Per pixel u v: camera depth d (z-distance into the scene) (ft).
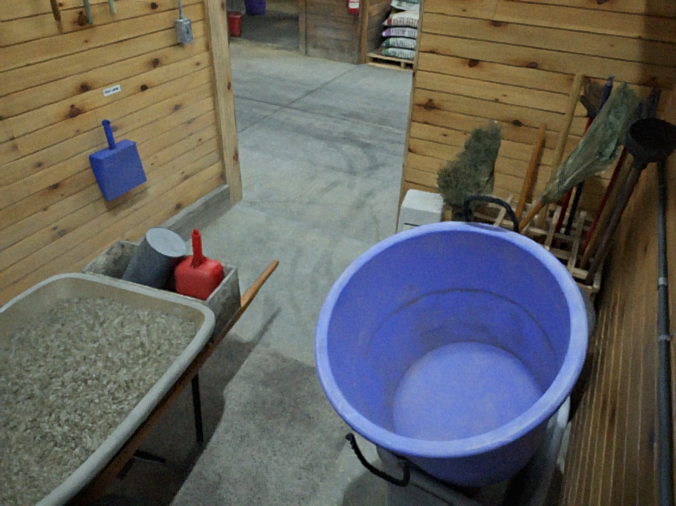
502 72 7.714
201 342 5.416
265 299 9.277
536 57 7.405
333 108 17.426
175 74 9.290
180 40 9.051
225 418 7.164
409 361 4.655
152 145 9.276
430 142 8.804
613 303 6.179
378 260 3.993
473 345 4.663
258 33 25.908
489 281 4.064
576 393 6.897
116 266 6.967
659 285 3.891
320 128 15.944
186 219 10.506
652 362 3.661
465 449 2.787
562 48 7.200
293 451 6.778
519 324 4.120
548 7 7.028
